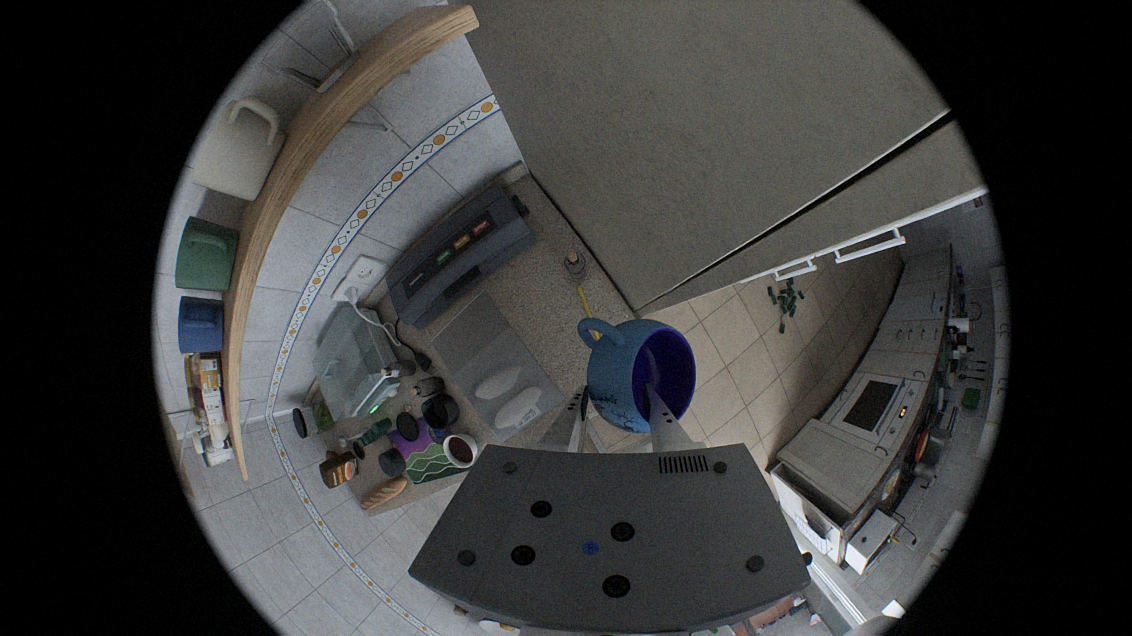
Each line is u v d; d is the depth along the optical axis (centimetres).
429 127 25.7
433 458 52.0
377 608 24.6
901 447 38.2
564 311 49.9
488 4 6.2
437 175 36.5
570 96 12.9
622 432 137.5
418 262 45.7
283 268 21.5
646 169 13.2
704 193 10.2
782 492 107.7
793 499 92.2
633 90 8.2
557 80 12.1
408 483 53.1
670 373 25.7
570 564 5.3
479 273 46.0
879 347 100.1
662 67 5.7
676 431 13.5
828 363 125.5
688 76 5.3
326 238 27.1
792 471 104.9
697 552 5.1
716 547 5.0
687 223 13.5
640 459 9.8
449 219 45.0
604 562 5.3
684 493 7.6
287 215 16.3
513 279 50.8
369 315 49.3
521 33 8.7
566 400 49.7
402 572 48.4
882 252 116.5
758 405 130.8
